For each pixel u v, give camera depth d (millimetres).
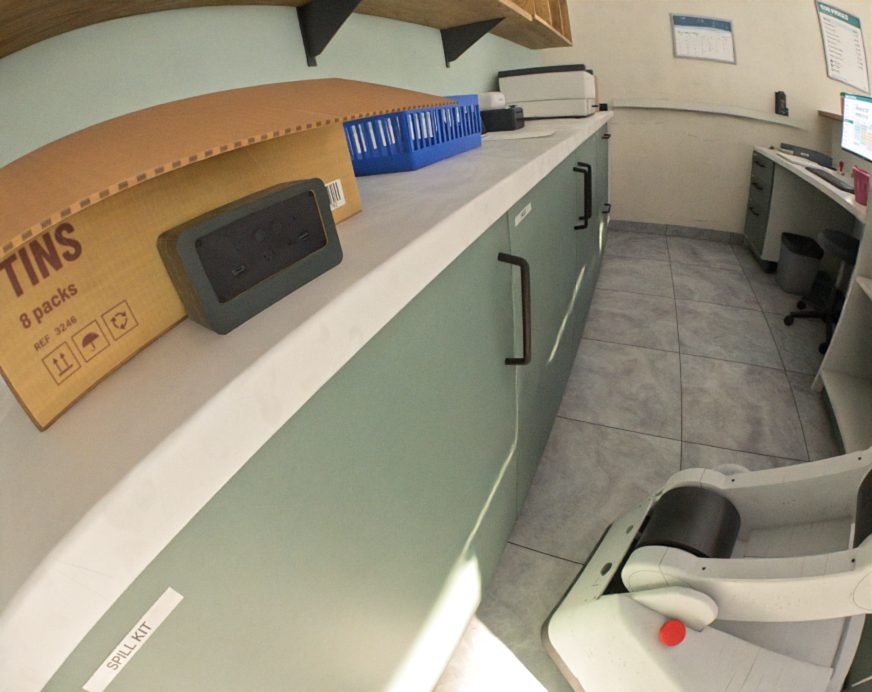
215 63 490
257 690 177
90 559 91
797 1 895
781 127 1563
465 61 1241
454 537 465
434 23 957
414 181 467
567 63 2107
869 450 257
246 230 186
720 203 2104
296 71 641
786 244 1504
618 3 1682
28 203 69
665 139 2082
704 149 1972
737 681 260
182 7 389
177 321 213
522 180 452
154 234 190
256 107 161
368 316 224
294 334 177
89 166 90
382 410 273
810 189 1367
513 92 1418
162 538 120
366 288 218
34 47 213
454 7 801
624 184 2410
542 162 533
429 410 341
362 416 253
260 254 197
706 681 286
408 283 257
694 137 1965
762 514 409
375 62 832
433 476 372
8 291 115
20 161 98
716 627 393
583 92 1283
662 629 369
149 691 108
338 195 331
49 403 141
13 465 117
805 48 1101
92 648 88
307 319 186
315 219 222
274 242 202
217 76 502
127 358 185
